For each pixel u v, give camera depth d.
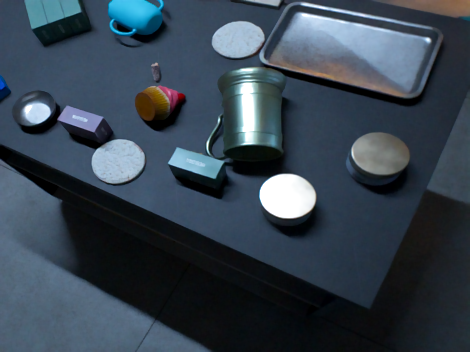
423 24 0.767
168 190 0.752
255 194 0.711
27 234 1.656
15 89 0.942
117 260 1.524
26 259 1.612
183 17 0.913
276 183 0.658
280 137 0.683
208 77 0.833
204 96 0.816
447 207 1.329
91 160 0.817
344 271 0.626
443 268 1.258
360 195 0.668
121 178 0.775
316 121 0.739
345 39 0.790
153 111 0.772
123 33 0.886
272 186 0.658
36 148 0.860
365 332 1.239
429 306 1.225
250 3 0.880
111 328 1.427
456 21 0.753
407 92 0.716
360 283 0.614
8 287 1.580
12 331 1.504
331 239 0.650
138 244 1.531
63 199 1.573
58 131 0.865
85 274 1.531
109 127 0.815
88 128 0.781
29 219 1.682
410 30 0.757
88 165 0.814
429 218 1.329
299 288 0.950
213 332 1.344
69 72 0.925
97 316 1.456
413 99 0.712
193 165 0.699
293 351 1.265
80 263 1.553
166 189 0.754
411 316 1.226
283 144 0.736
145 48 0.902
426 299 1.235
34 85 0.933
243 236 0.686
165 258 1.485
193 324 1.369
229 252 1.023
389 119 0.708
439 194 1.351
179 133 0.795
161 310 1.413
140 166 0.776
